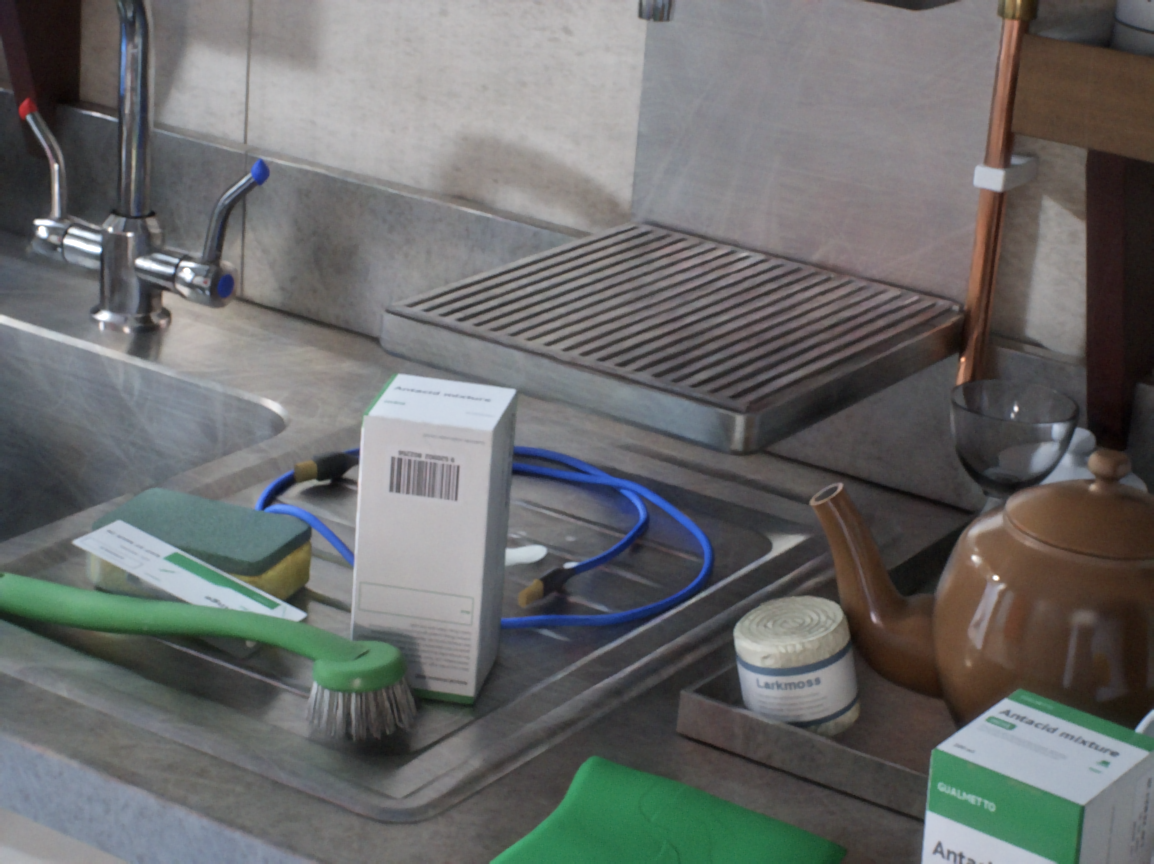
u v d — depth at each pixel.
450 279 1.766
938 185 1.574
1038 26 1.534
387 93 1.788
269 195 1.830
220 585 1.370
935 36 1.553
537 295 1.530
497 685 1.350
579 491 1.598
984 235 1.535
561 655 1.388
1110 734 1.012
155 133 1.871
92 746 1.249
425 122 1.777
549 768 1.263
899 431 1.615
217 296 1.746
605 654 1.377
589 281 1.563
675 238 1.656
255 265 1.851
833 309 1.549
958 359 1.565
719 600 1.451
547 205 1.741
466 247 1.753
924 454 1.610
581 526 1.548
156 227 1.771
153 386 1.727
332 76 1.809
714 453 1.661
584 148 1.716
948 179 1.570
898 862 1.206
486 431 1.279
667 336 1.555
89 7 1.908
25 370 1.783
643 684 1.348
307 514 1.429
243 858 1.166
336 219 1.804
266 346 1.773
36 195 1.945
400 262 1.784
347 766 1.245
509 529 1.536
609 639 1.410
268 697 1.318
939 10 1.548
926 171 1.576
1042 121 1.398
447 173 1.777
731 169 1.645
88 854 1.260
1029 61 1.394
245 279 1.859
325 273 1.820
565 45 1.705
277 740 1.263
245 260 1.855
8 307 1.806
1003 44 1.501
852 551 1.287
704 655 1.391
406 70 1.775
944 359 1.563
